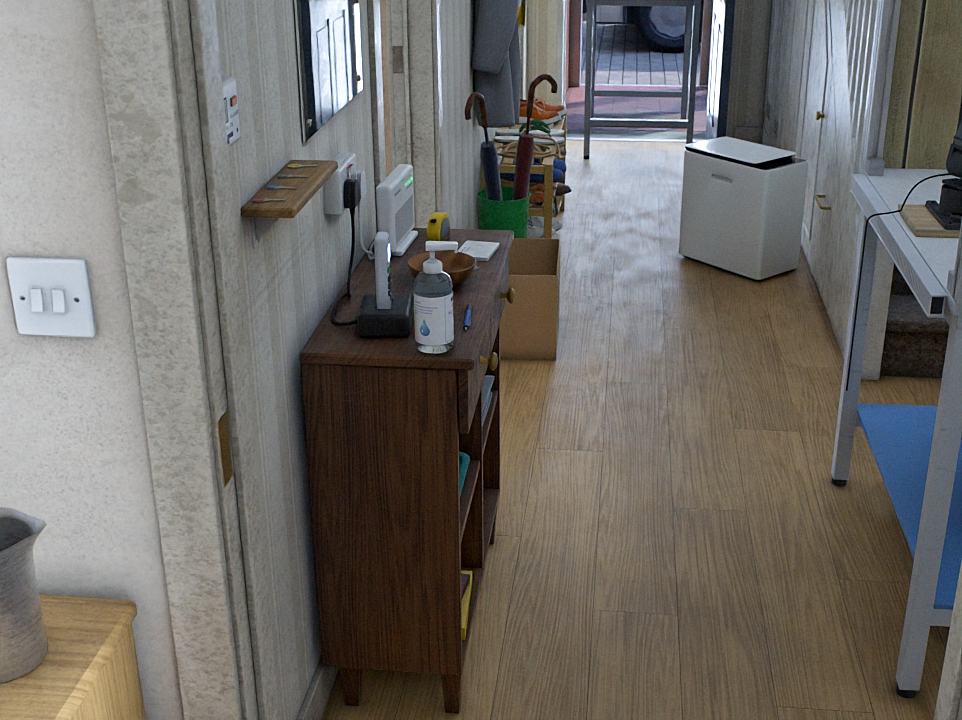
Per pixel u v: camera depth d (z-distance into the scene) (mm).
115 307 1295
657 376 4039
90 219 1259
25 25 1187
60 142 1230
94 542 1416
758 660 2658
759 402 3850
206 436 1326
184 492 1357
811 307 4606
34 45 1194
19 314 1301
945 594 2472
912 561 3009
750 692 2559
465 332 2265
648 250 5243
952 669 1443
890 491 2858
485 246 2701
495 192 4425
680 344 4287
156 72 1174
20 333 1310
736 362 4139
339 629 2419
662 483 3380
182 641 1439
